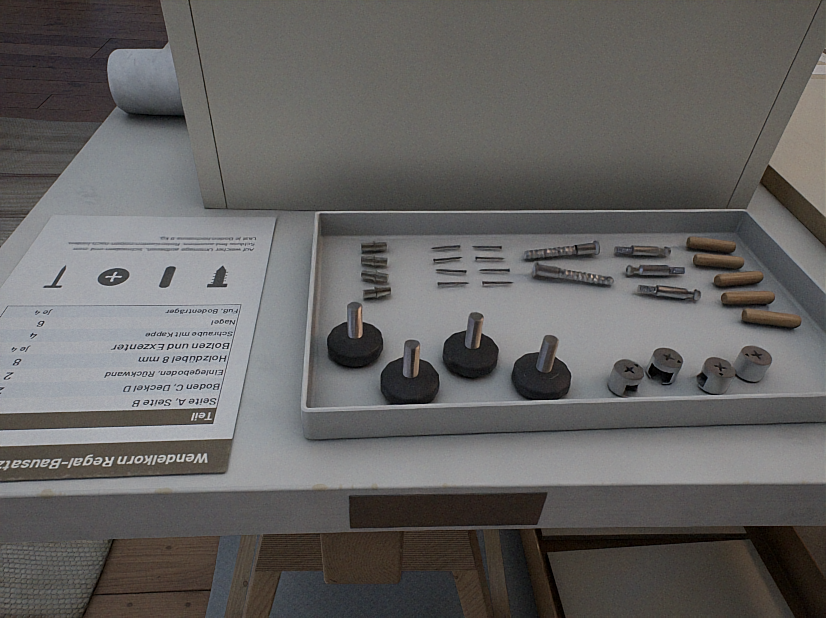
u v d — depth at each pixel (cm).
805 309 37.0
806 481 28.1
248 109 38.7
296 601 96.9
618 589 98.9
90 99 240.9
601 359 33.1
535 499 27.7
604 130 40.8
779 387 32.1
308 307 32.3
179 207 43.2
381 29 36.0
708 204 45.1
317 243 37.6
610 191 43.9
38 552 100.7
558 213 41.1
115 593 97.1
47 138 212.2
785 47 38.0
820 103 60.1
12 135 212.4
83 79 255.8
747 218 42.2
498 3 35.4
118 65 50.6
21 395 29.5
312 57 36.8
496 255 40.1
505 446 28.6
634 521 29.5
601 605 96.8
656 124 40.8
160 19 323.4
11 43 282.7
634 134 41.1
